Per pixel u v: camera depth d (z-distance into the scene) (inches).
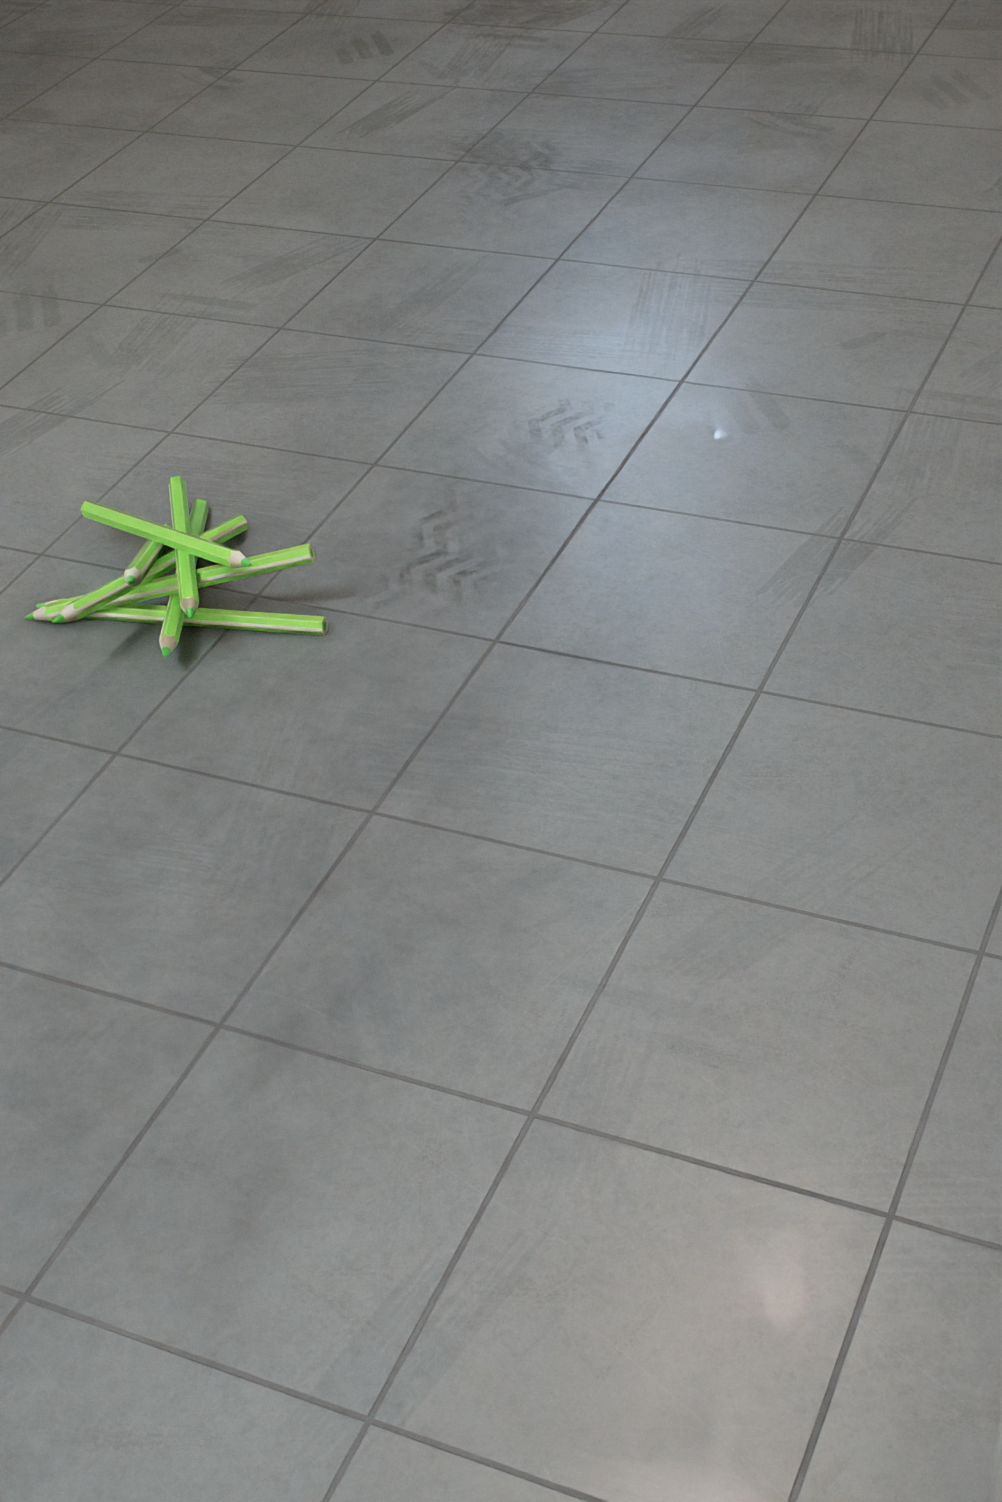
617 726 38.95
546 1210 29.89
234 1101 32.12
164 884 36.42
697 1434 26.75
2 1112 32.36
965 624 40.62
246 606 43.37
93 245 59.21
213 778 38.74
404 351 52.17
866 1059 31.69
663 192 58.74
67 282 57.31
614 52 68.27
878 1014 32.43
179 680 41.40
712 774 37.56
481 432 48.48
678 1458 26.49
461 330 52.84
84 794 38.69
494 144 62.73
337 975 34.19
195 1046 33.15
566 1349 27.96
